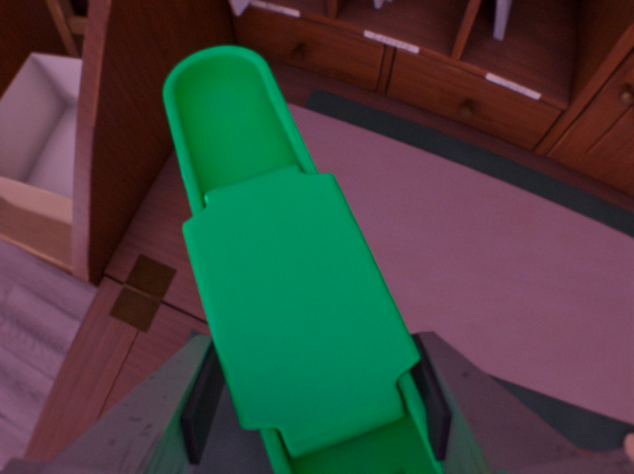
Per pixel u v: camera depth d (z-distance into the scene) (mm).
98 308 370
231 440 337
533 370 358
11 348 1087
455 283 383
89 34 270
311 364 91
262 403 87
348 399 87
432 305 376
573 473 50
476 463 63
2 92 742
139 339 363
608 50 292
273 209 107
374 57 403
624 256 395
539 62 371
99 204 341
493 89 379
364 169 419
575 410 348
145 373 353
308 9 383
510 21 388
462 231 400
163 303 375
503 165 427
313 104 445
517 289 382
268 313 96
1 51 696
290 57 448
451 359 92
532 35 383
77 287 1155
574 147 397
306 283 98
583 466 51
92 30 268
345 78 447
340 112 442
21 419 1023
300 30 406
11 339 1096
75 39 760
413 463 95
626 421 342
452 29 380
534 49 376
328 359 91
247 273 100
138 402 75
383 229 399
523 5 398
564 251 396
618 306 378
